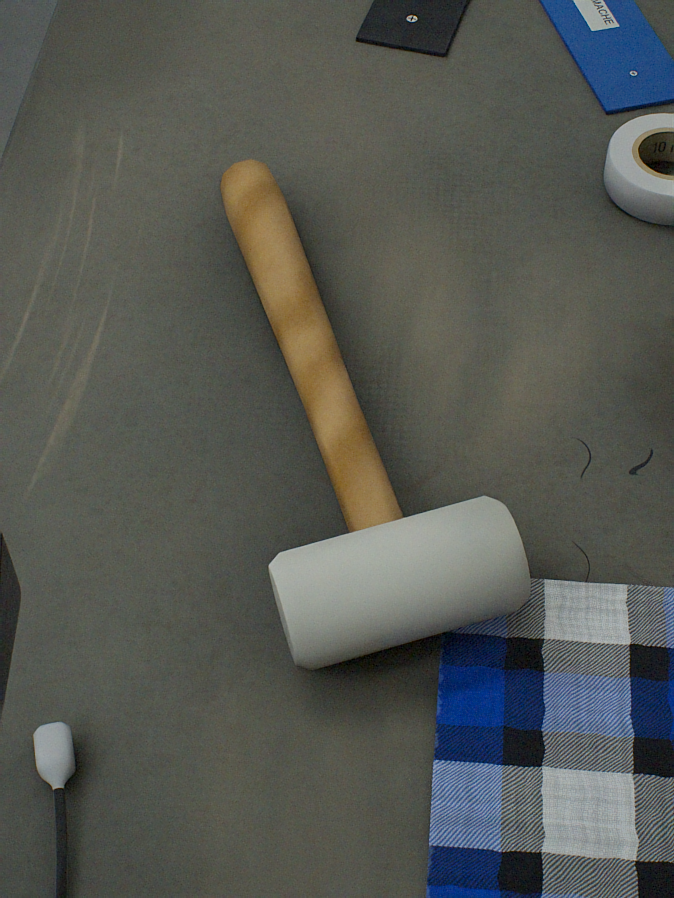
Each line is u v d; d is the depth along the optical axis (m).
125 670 0.552
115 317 0.667
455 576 0.525
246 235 0.663
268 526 0.594
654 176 0.696
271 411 0.632
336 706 0.542
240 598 0.572
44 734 0.521
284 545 0.588
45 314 0.668
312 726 0.537
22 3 2.331
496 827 0.509
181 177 0.727
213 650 0.557
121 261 0.690
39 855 0.506
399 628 0.527
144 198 0.717
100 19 0.809
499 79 0.775
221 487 0.606
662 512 0.598
